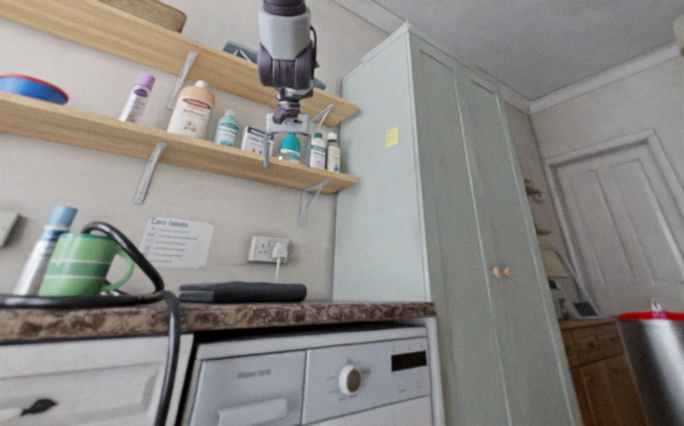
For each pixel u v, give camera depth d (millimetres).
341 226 1448
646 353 1362
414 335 862
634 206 2631
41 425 434
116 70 1185
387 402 746
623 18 2426
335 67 1917
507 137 1734
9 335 442
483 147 1548
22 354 445
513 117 3248
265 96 1448
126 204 1052
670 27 2509
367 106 1588
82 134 952
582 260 2790
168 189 1141
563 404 1182
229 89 1399
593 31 2545
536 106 3467
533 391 1111
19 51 1033
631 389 1751
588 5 2316
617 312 2510
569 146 3100
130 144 1016
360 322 1039
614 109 2899
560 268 2139
